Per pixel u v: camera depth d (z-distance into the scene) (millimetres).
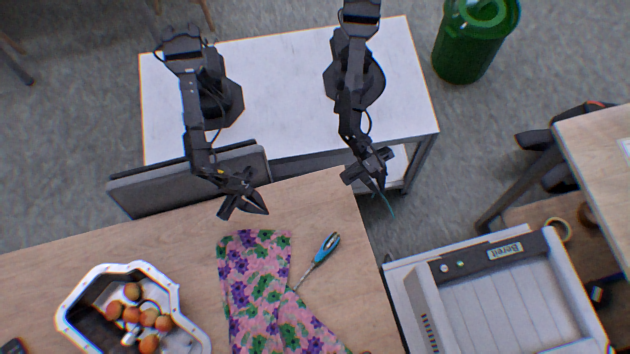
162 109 1686
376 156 1164
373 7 1291
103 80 2460
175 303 1251
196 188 1398
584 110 1975
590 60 2482
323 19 2588
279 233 1401
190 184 1368
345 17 1295
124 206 1383
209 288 1350
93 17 2603
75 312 1277
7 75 2474
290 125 1659
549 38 2533
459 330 1164
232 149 1361
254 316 1291
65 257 1385
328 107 1684
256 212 1272
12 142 2337
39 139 2342
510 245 1203
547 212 1962
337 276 1359
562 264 1183
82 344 1217
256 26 2575
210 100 1603
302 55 1763
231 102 1660
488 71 2463
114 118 2381
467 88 2428
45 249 1393
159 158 1618
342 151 1659
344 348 1259
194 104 1244
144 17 2253
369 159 1231
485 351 1146
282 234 1400
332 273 1362
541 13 2591
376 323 1312
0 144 2334
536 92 2416
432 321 1153
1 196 2237
